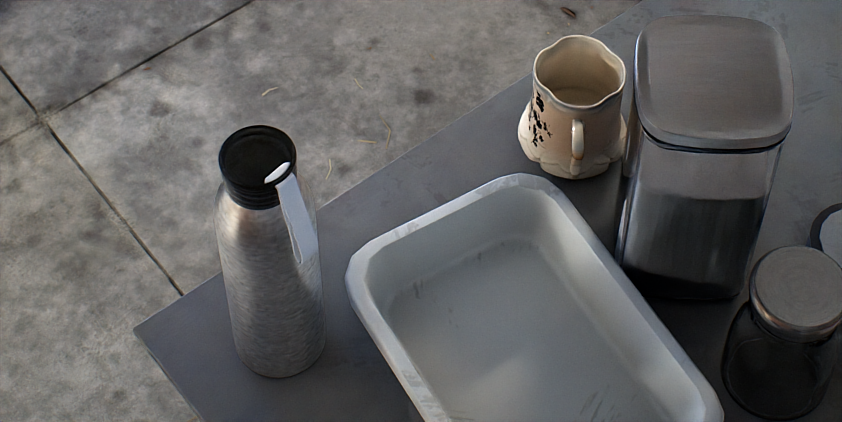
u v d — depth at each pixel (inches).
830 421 47.57
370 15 100.20
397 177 52.74
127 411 83.54
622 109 54.56
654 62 45.05
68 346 85.82
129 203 91.44
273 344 46.71
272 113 95.46
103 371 84.94
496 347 48.86
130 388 84.35
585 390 48.01
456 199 49.91
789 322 44.12
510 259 50.78
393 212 51.91
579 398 47.85
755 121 43.84
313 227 44.12
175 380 48.14
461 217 49.85
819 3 57.58
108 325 86.63
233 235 43.07
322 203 91.60
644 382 48.01
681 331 49.37
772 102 44.24
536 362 48.56
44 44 98.47
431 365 48.46
